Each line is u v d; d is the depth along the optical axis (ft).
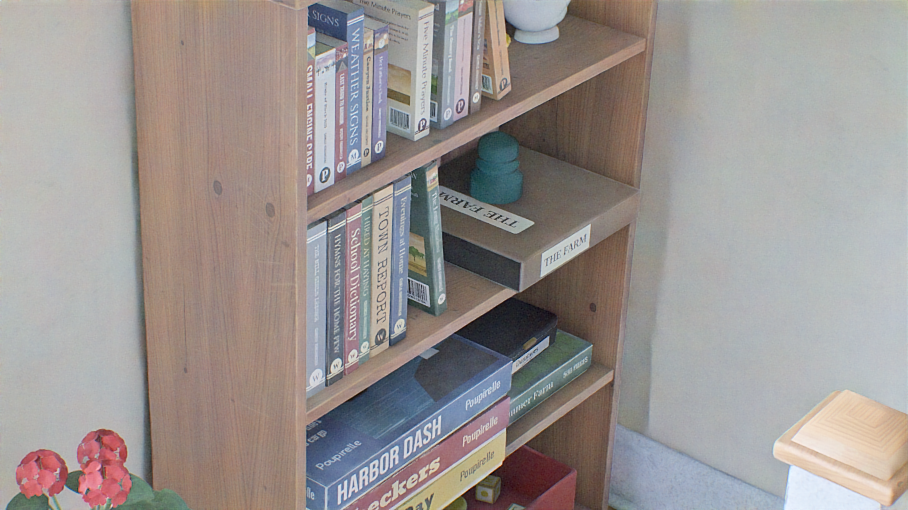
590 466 10.018
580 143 9.249
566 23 8.889
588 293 9.576
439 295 8.202
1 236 7.173
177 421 8.001
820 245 9.211
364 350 7.867
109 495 6.642
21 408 7.580
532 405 9.261
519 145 9.452
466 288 8.482
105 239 7.646
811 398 9.588
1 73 6.898
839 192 9.030
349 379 7.776
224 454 7.871
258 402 7.593
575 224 8.718
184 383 7.869
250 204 7.175
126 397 8.085
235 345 7.553
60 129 7.235
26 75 7.001
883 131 8.754
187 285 7.611
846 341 9.321
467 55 7.782
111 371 7.949
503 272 8.488
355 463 7.827
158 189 7.503
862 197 8.958
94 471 6.653
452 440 8.390
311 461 7.828
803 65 8.900
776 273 9.442
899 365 9.172
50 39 7.037
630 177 9.126
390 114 7.713
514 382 9.211
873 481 5.164
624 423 10.482
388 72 7.633
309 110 7.040
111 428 8.074
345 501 7.835
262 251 7.231
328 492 7.705
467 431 8.470
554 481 9.999
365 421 8.105
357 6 7.112
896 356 9.164
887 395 9.282
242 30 6.847
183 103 7.210
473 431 8.514
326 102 7.103
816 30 8.786
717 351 9.868
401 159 7.524
